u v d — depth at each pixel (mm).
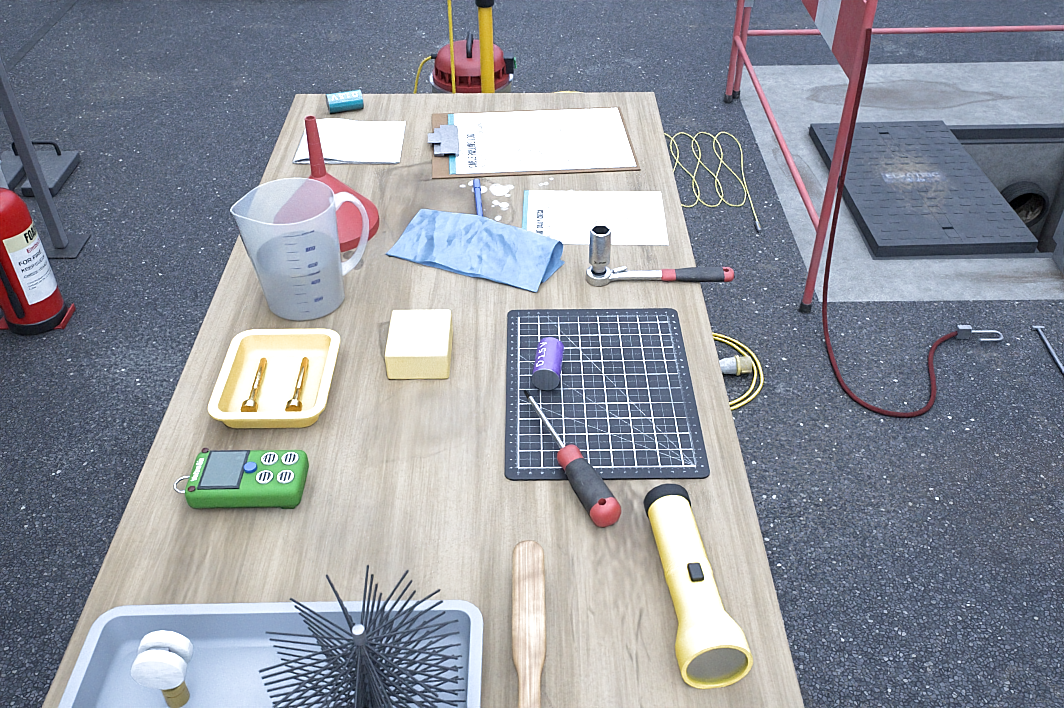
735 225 3089
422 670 773
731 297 2793
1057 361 2558
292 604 881
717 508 1020
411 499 1030
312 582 948
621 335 1238
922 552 2088
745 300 2782
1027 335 2657
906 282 2848
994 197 3136
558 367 1150
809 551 2089
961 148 3388
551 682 865
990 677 1862
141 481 1051
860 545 2102
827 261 2562
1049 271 2888
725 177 3322
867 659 1889
